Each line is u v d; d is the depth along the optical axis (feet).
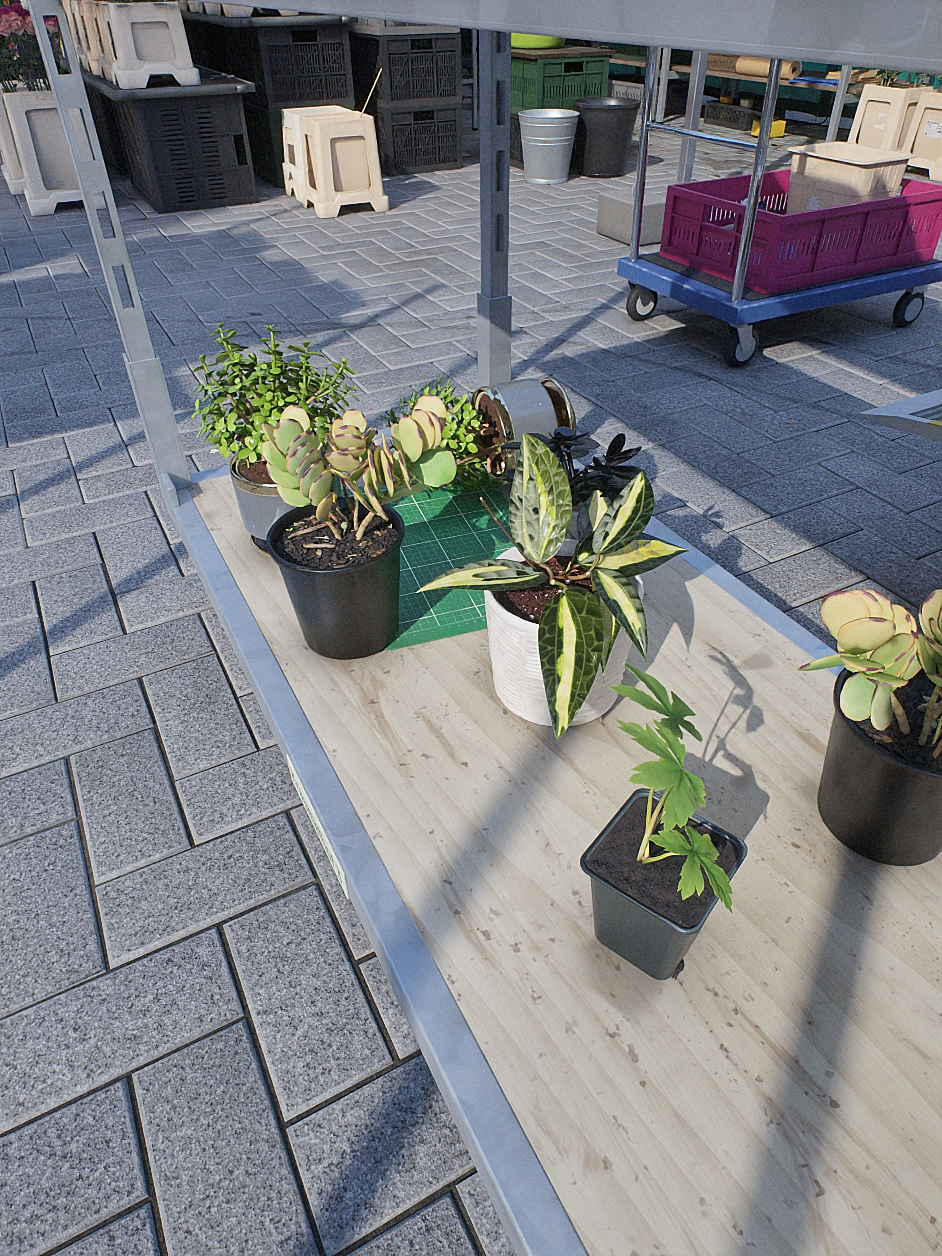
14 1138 2.295
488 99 3.543
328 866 2.989
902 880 2.160
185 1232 2.123
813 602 4.208
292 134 11.239
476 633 2.974
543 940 2.032
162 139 10.614
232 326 7.531
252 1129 2.309
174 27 10.157
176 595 4.289
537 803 2.366
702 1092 1.755
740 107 16.281
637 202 6.879
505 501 3.695
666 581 3.219
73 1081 2.411
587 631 2.259
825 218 6.270
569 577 2.550
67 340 7.275
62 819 3.169
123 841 3.078
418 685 2.759
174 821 3.148
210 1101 2.367
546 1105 1.737
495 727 2.604
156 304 8.047
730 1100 1.743
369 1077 2.432
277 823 3.138
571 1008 1.899
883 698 1.929
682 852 1.618
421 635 2.954
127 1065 2.449
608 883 1.799
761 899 2.118
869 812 2.098
